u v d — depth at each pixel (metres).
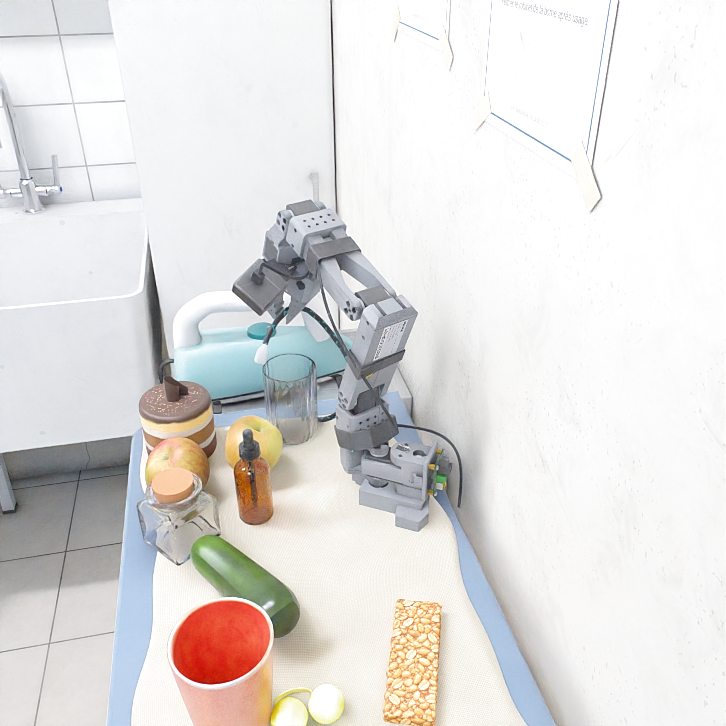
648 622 0.475
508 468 0.693
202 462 0.804
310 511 0.804
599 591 0.538
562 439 0.570
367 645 0.654
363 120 1.137
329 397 1.026
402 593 0.705
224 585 0.674
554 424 0.581
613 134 0.449
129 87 1.270
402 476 0.775
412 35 0.829
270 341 1.009
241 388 1.004
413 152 0.885
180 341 0.986
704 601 0.413
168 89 1.286
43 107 1.702
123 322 1.390
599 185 0.472
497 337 0.682
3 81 1.592
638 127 0.422
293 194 1.433
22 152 1.691
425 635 0.645
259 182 1.406
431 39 0.765
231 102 1.320
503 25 0.585
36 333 1.363
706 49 0.359
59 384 1.435
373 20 1.002
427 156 0.831
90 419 1.498
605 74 0.448
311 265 0.728
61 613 1.783
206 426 0.862
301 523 0.788
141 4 1.210
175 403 0.854
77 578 1.878
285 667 0.635
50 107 1.705
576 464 0.551
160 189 1.372
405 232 0.966
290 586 0.713
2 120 1.697
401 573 0.726
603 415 0.502
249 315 1.548
